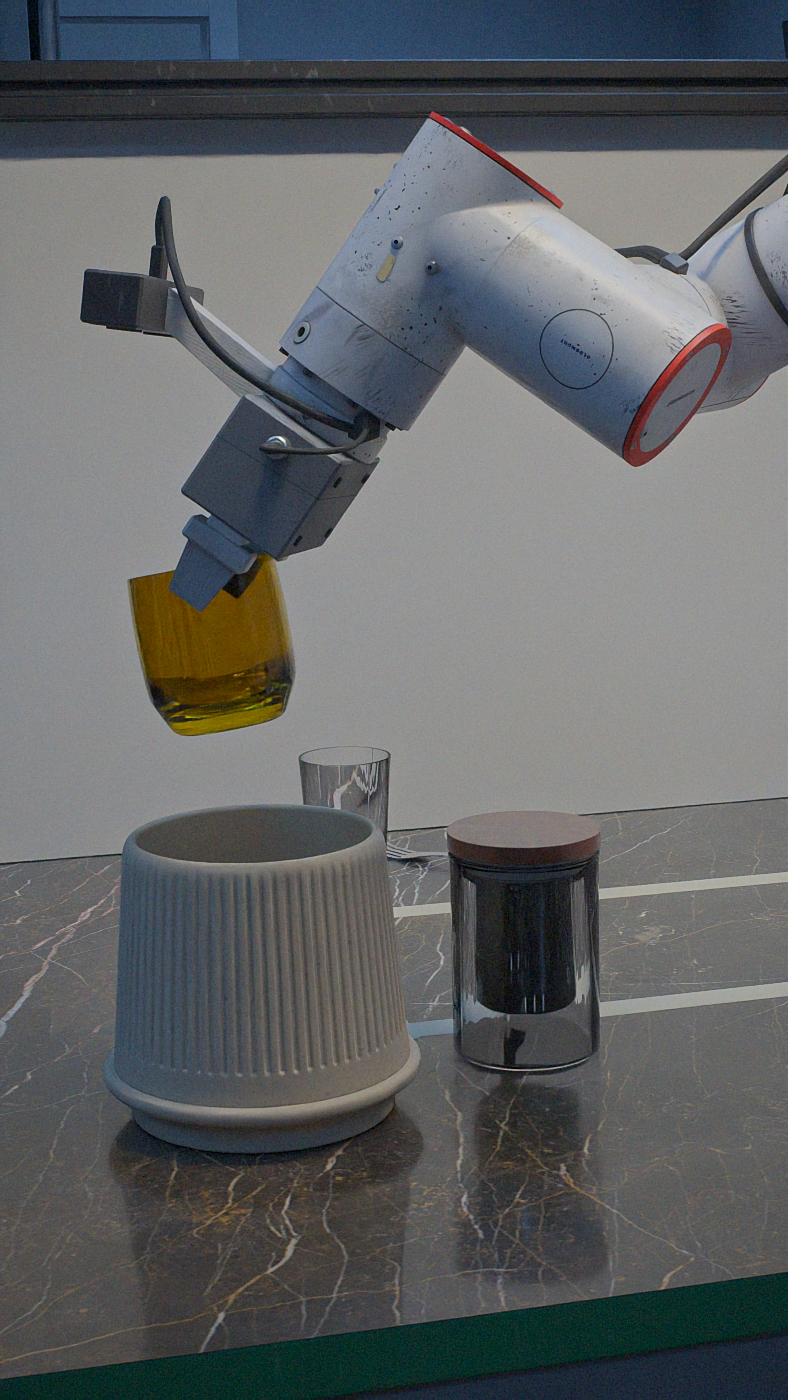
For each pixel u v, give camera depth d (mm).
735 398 1151
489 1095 1177
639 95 1663
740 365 1105
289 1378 909
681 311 1019
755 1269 959
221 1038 1088
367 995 1112
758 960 1399
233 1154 1105
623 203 1716
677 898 1546
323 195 1659
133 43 9065
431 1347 922
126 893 1122
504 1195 1046
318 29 6961
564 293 1021
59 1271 976
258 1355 904
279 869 1081
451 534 1729
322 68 1603
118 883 1626
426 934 1476
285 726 1725
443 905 1544
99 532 1664
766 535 1793
